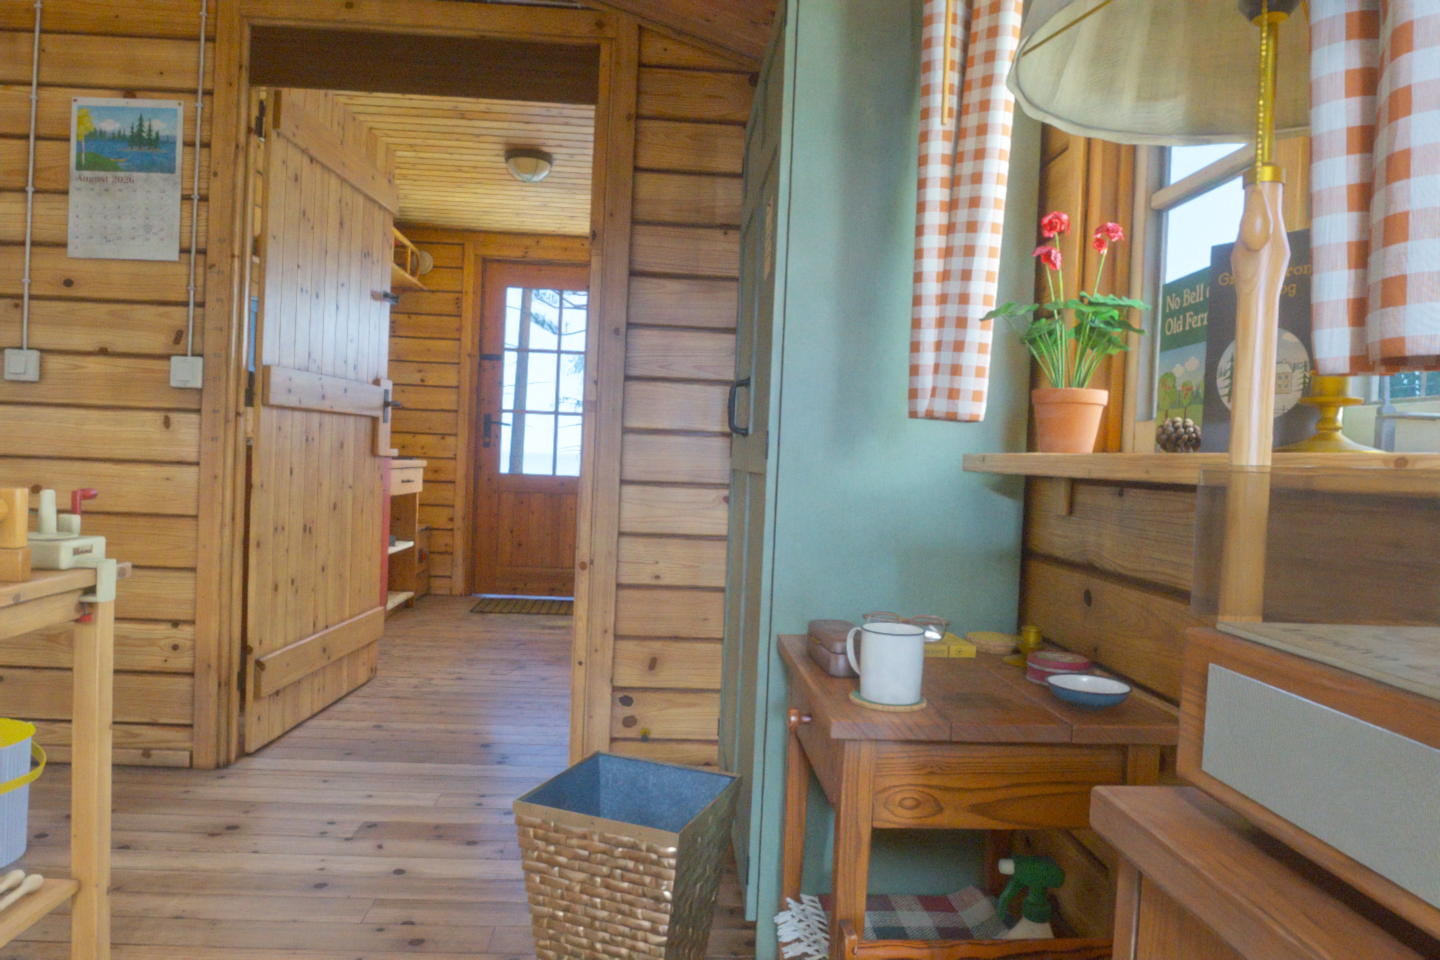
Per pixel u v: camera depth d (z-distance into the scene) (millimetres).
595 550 2451
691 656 2486
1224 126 807
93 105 2347
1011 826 1073
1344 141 567
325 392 2850
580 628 2465
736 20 2271
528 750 2691
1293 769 332
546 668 3712
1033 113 773
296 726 2807
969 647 1392
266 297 2501
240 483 2439
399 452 5364
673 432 2484
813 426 1588
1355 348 571
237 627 2454
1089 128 805
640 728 2484
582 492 2456
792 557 1592
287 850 1952
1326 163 575
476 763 2558
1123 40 788
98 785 1402
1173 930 380
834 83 1574
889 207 1586
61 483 2371
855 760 1048
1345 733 308
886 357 1593
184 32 2358
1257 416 638
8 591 1168
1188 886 352
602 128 2432
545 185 4364
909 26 1579
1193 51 798
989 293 1377
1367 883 296
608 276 2432
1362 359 571
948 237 1401
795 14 1570
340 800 2243
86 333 2365
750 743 1659
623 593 2470
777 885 1606
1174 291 1050
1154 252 1369
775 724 1598
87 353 2382
